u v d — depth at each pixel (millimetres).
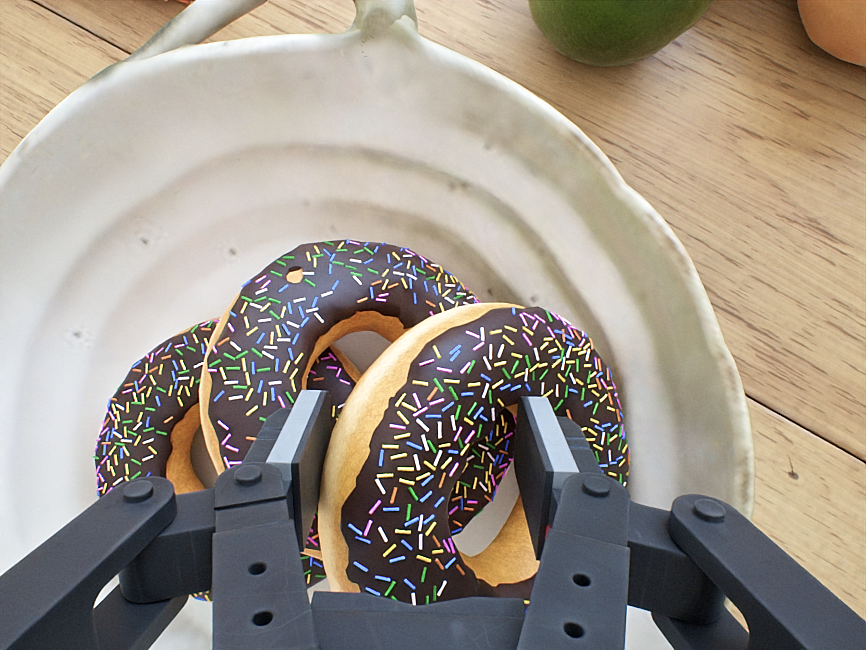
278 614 72
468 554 217
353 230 224
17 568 85
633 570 102
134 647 96
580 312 194
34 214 195
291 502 117
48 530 211
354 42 175
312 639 68
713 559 91
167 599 105
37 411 213
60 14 265
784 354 225
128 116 188
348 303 177
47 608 78
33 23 265
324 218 222
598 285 185
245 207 218
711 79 234
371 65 180
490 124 179
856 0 188
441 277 195
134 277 219
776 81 232
